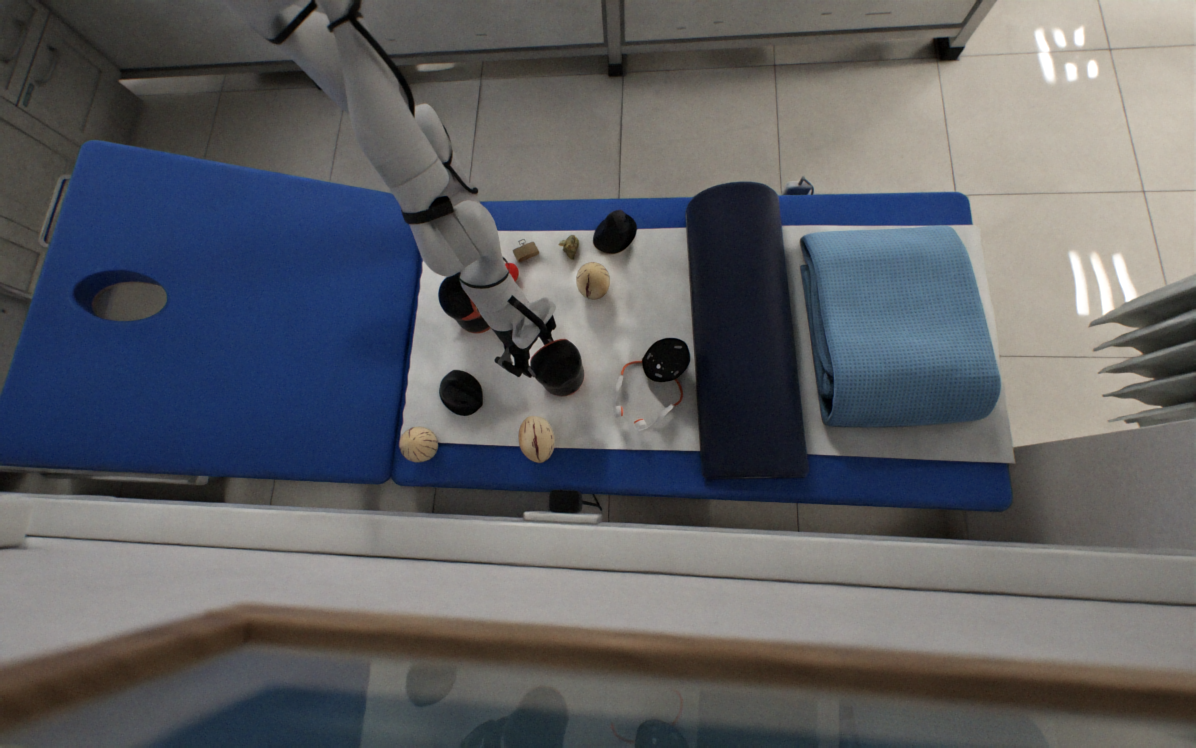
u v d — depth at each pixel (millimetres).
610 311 1057
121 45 1948
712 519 1561
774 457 864
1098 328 1577
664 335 1033
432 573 441
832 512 1531
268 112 2121
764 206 984
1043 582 461
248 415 974
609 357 1033
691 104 1919
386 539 532
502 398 1037
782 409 889
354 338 1055
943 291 916
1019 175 1720
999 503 902
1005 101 1790
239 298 1015
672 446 979
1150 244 1621
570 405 1020
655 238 1087
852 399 885
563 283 1082
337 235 1091
